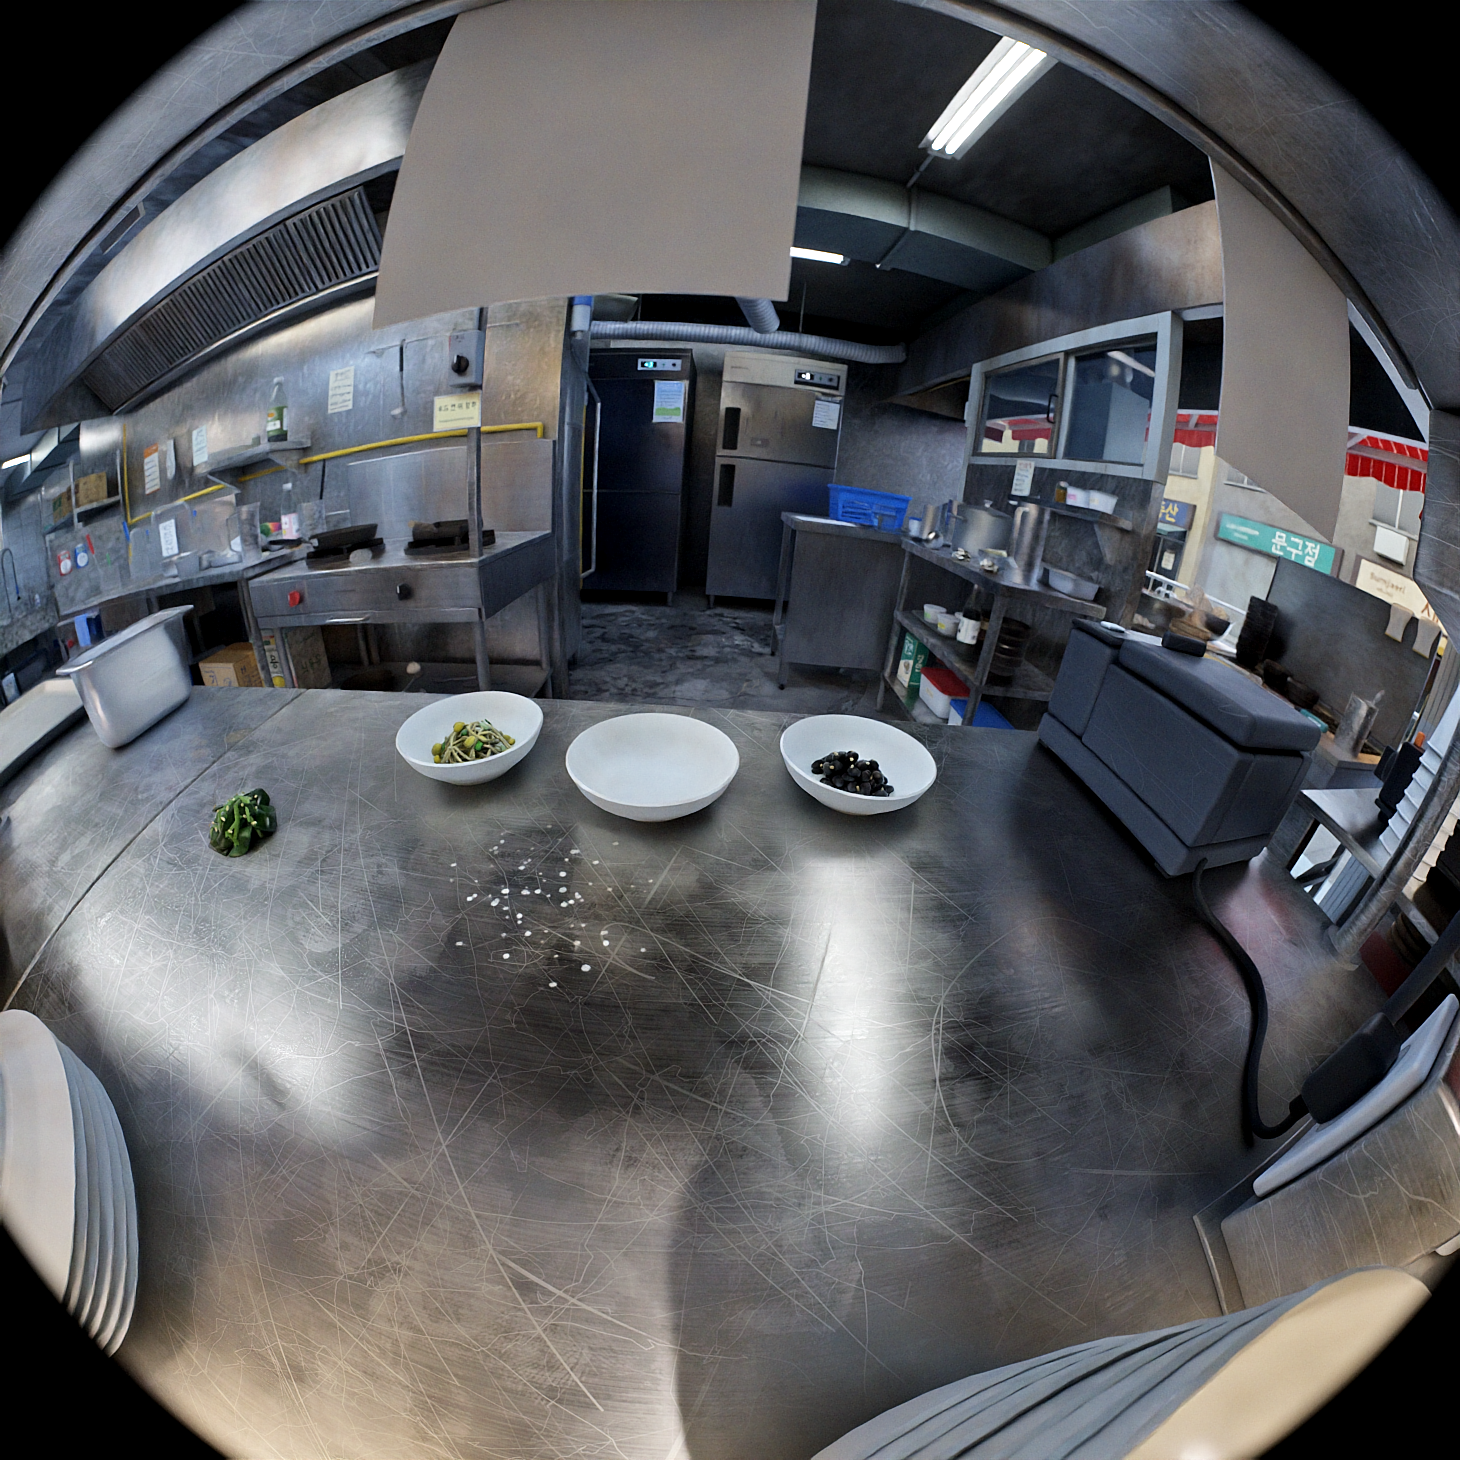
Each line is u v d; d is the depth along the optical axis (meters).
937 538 1.818
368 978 0.158
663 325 2.691
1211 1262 0.053
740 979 0.191
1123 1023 0.164
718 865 0.250
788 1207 0.111
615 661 2.734
